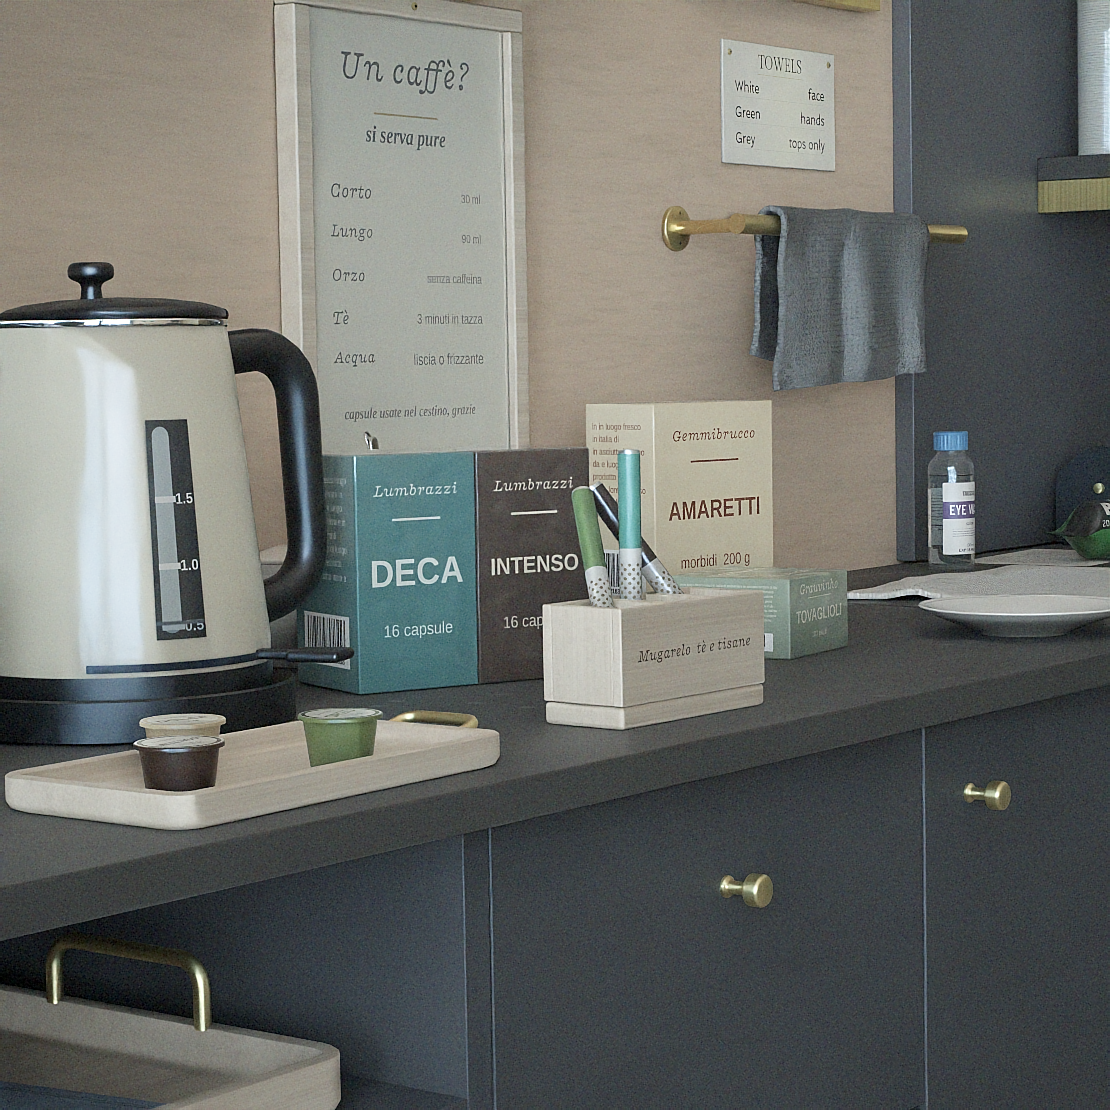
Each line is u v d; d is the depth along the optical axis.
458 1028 1.238
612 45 2.093
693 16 2.176
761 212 2.142
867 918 1.509
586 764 1.266
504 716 1.437
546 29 2.028
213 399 1.393
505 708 1.470
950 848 1.580
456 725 1.405
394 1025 1.263
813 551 2.340
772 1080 1.438
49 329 1.365
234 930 1.323
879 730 1.471
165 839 1.082
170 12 1.725
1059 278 2.638
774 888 1.434
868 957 1.511
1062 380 2.649
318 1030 1.293
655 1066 1.353
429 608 1.557
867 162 2.391
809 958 1.463
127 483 1.361
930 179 2.439
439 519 1.557
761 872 1.423
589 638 1.382
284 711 1.413
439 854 1.239
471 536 1.569
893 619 1.923
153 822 1.103
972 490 2.345
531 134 2.017
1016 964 1.648
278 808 1.139
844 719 1.442
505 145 1.971
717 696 1.433
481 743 1.248
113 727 1.346
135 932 1.367
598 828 1.310
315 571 1.509
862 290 2.209
